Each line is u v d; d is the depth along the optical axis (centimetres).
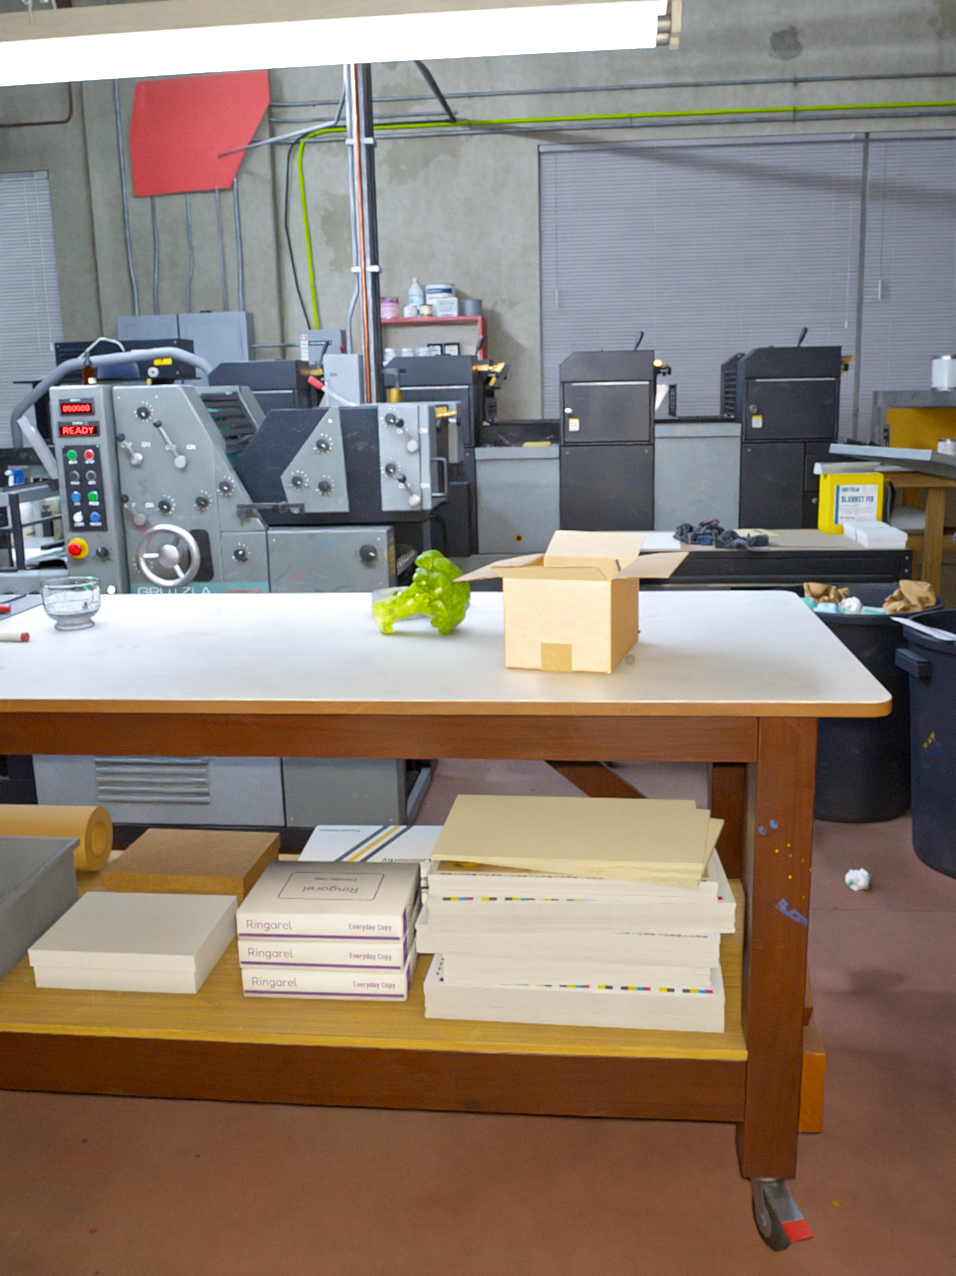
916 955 271.8
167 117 634.9
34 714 171.6
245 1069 181.9
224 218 649.5
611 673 169.6
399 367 457.2
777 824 163.7
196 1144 208.8
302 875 201.9
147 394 311.3
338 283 661.1
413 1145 207.4
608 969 180.8
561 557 191.5
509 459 462.3
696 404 658.8
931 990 255.8
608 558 189.0
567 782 399.2
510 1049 176.3
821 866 324.0
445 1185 196.5
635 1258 178.6
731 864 232.7
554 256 648.2
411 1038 178.1
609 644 167.8
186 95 631.5
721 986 179.9
